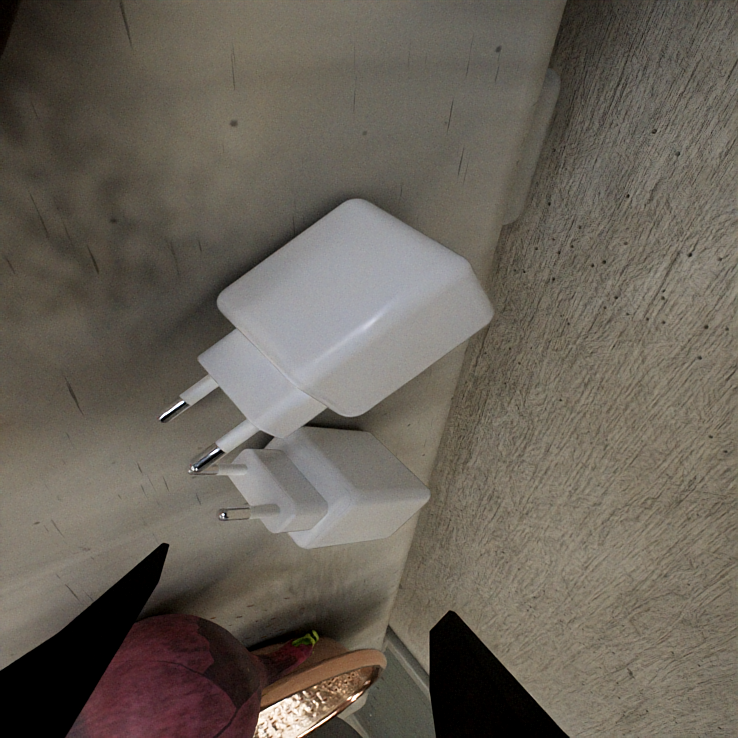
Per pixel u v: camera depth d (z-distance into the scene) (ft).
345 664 1.084
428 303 0.378
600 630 1.418
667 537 1.090
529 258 1.058
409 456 0.862
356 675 1.349
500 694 0.409
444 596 2.173
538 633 1.693
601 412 1.083
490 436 1.418
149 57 0.315
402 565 1.268
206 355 0.447
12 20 0.183
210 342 0.490
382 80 0.395
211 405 0.550
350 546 1.009
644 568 1.182
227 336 0.449
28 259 0.361
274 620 1.089
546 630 1.645
